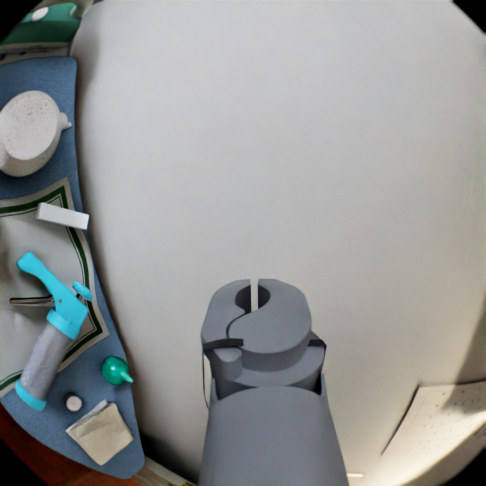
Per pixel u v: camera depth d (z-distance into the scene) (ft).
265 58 0.780
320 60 0.700
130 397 1.607
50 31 0.719
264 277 1.041
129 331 1.713
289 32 0.705
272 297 0.597
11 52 0.599
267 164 0.904
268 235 0.981
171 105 1.016
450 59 0.467
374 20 0.550
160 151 1.112
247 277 1.079
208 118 0.955
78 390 1.233
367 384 0.949
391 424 0.935
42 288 1.112
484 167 0.539
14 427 1.935
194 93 0.950
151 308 1.473
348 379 0.987
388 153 0.703
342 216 0.833
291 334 0.452
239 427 0.296
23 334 0.963
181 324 1.378
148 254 1.339
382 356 0.886
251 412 0.318
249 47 0.789
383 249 0.794
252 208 0.980
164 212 1.198
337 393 1.034
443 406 0.755
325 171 0.817
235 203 1.008
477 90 0.454
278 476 0.204
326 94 0.734
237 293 0.631
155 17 0.909
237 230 1.038
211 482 0.218
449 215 0.652
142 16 0.938
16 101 0.670
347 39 0.629
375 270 0.825
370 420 0.988
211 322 0.501
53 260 1.181
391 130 0.675
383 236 0.783
